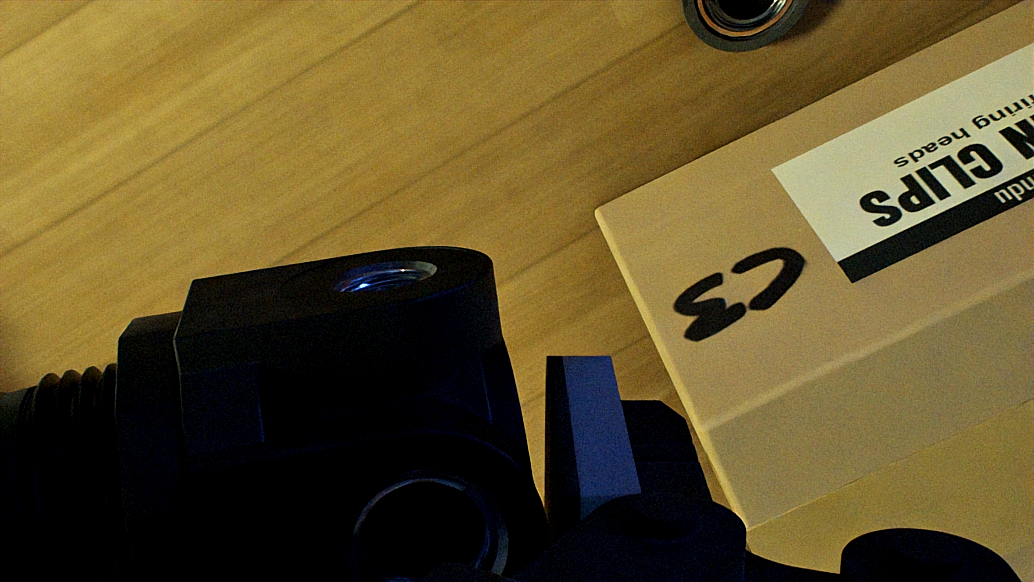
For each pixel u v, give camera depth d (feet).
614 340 1.358
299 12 1.107
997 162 1.092
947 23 1.234
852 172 1.153
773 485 1.064
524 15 1.148
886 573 0.328
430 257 0.470
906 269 1.049
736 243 1.149
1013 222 1.040
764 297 1.086
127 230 1.184
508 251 1.275
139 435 0.410
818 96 1.249
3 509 0.416
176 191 1.173
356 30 1.126
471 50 1.156
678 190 1.232
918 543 0.332
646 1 1.163
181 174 1.165
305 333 0.418
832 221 1.119
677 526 0.342
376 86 1.157
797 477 1.065
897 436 1.062
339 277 0.463
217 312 0.435
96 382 0.452
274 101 1.146
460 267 0.452
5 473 0.420
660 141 1.242
